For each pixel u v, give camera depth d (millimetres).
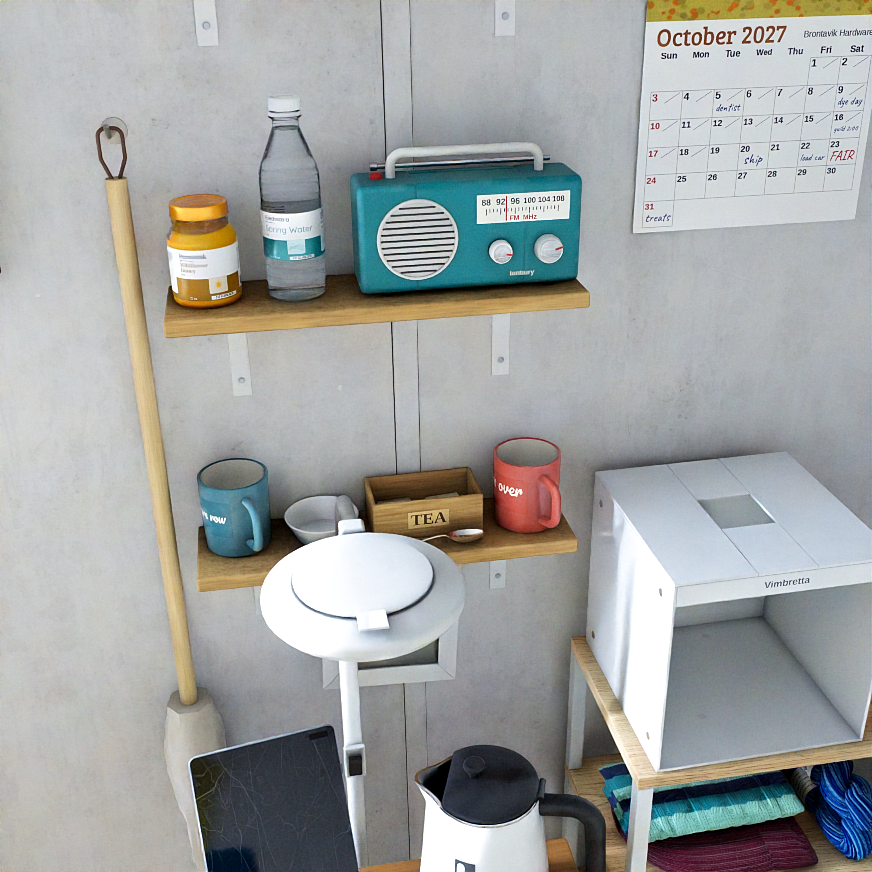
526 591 1481
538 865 1208
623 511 1289
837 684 1344
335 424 1326
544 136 1219
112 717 1454
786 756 1285
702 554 1202
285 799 1260
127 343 1239
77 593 1365
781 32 1209
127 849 1555
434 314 1154
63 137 1133
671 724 1332
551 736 1601
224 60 1128
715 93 1225
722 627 1508
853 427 1458
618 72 1202
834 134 1269
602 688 1401
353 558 951
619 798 1449
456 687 1532
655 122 1227
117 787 1505
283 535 1328
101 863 1558
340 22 1131
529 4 1155
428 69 1166
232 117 1153
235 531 1265
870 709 1358
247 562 1275
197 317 1120
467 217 1142
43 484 1295
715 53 1206
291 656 1461
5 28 1080
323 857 1267
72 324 1219
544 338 1325
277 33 1125
